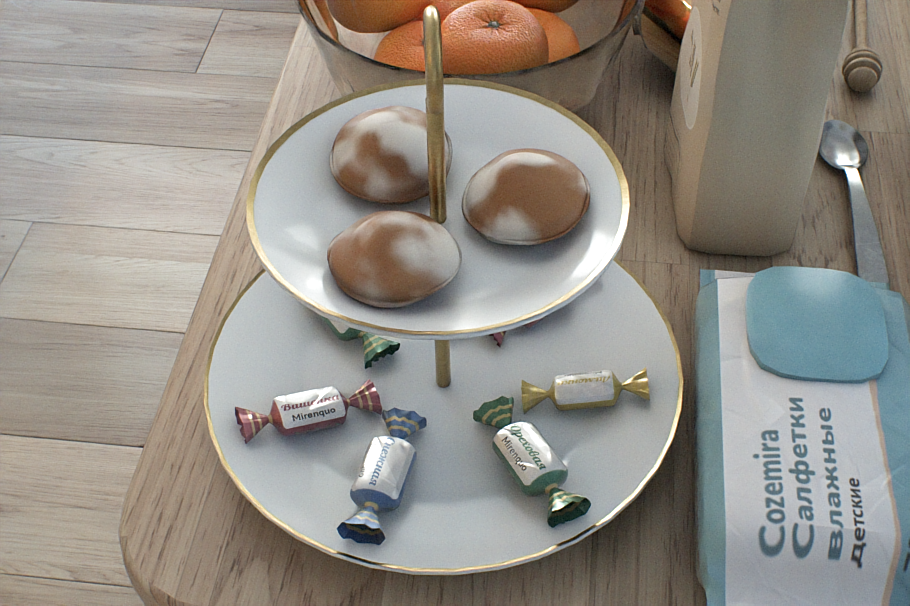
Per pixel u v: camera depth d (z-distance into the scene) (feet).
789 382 1.735
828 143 2.371
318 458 1.808
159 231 5.848
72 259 5.720
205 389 1.850
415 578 1.735
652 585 1.721
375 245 1.512
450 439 1.833
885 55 2.574
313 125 1.740
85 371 5.245
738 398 1.729
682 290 2.114
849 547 1.566
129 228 5.861
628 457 1.768
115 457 4.930
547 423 1.850
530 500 1.741
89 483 4.845
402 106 1.729
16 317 5.470
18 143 6.316
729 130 1.960
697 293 2.109
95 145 6.295
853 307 1.813
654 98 2.486
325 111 1.754
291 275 1.538
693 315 1.960
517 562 1.638
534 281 1.554
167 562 1.760
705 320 1.864
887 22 2.657
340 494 1.753
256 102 6.519
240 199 2.295
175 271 5.654
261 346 1.937
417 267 1.507
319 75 2.558
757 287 1.845
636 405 1.841
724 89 1.914
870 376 1.728
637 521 1.794
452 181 1.708
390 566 1.634
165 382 5.195
